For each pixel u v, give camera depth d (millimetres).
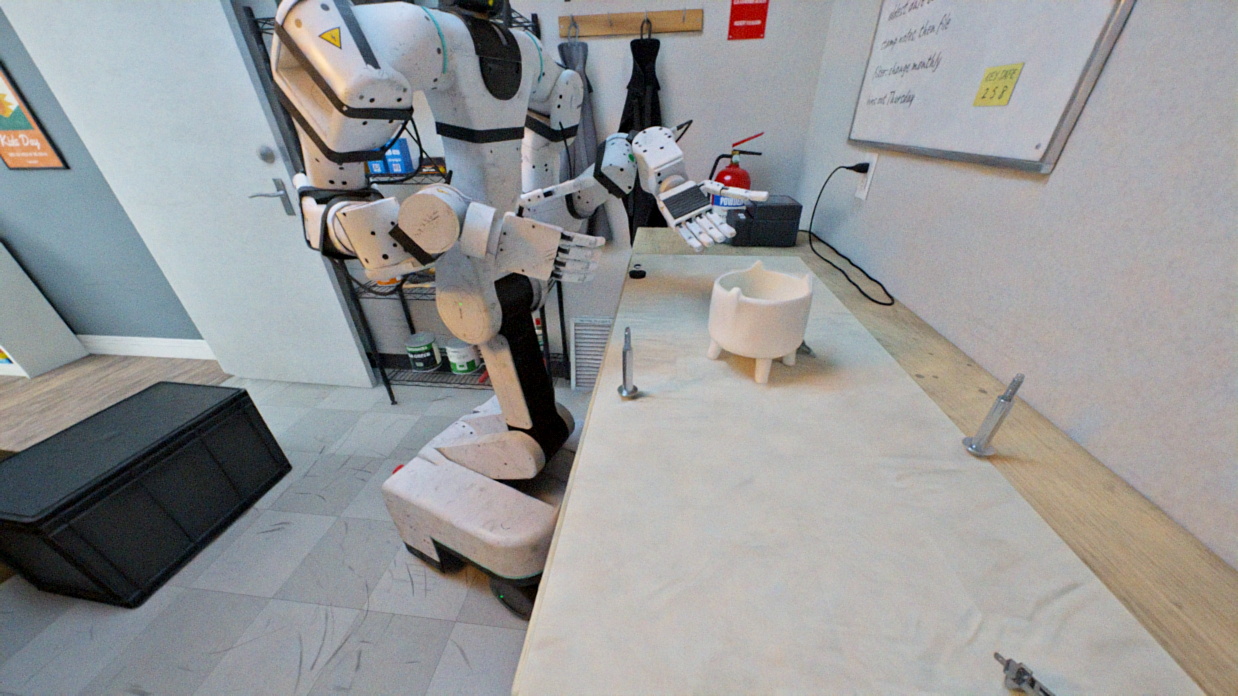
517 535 1006
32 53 1619
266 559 1374
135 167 1764
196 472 1380
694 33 1456
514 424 1063
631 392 604
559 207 922
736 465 489
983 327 677
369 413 2056
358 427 1963
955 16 761
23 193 2122
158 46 1494
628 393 602
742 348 609
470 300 832
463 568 1333
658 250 1293
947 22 782
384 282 1827
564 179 1693
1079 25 528
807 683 300
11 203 2162
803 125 1560
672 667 311
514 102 737
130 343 2574
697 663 313
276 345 2181
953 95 757
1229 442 380
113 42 1511
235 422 1494
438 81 610
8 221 2224
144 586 1254
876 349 722
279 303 2030
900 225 927
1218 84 399
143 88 1582
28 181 2082
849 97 1219
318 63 511
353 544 1417
